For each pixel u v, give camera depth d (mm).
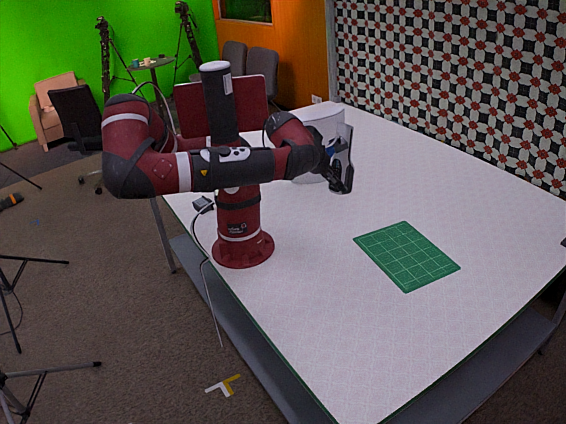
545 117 1409
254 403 1719
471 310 1048
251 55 4507
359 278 1202
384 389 881
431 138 2003
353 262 1265
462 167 1726
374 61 2173
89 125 3141
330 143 1164
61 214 3249
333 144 1155
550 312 1942
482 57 1578
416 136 2033
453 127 1874
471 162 1760
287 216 1508
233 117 1098
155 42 5384
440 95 1869
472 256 1233
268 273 1255
